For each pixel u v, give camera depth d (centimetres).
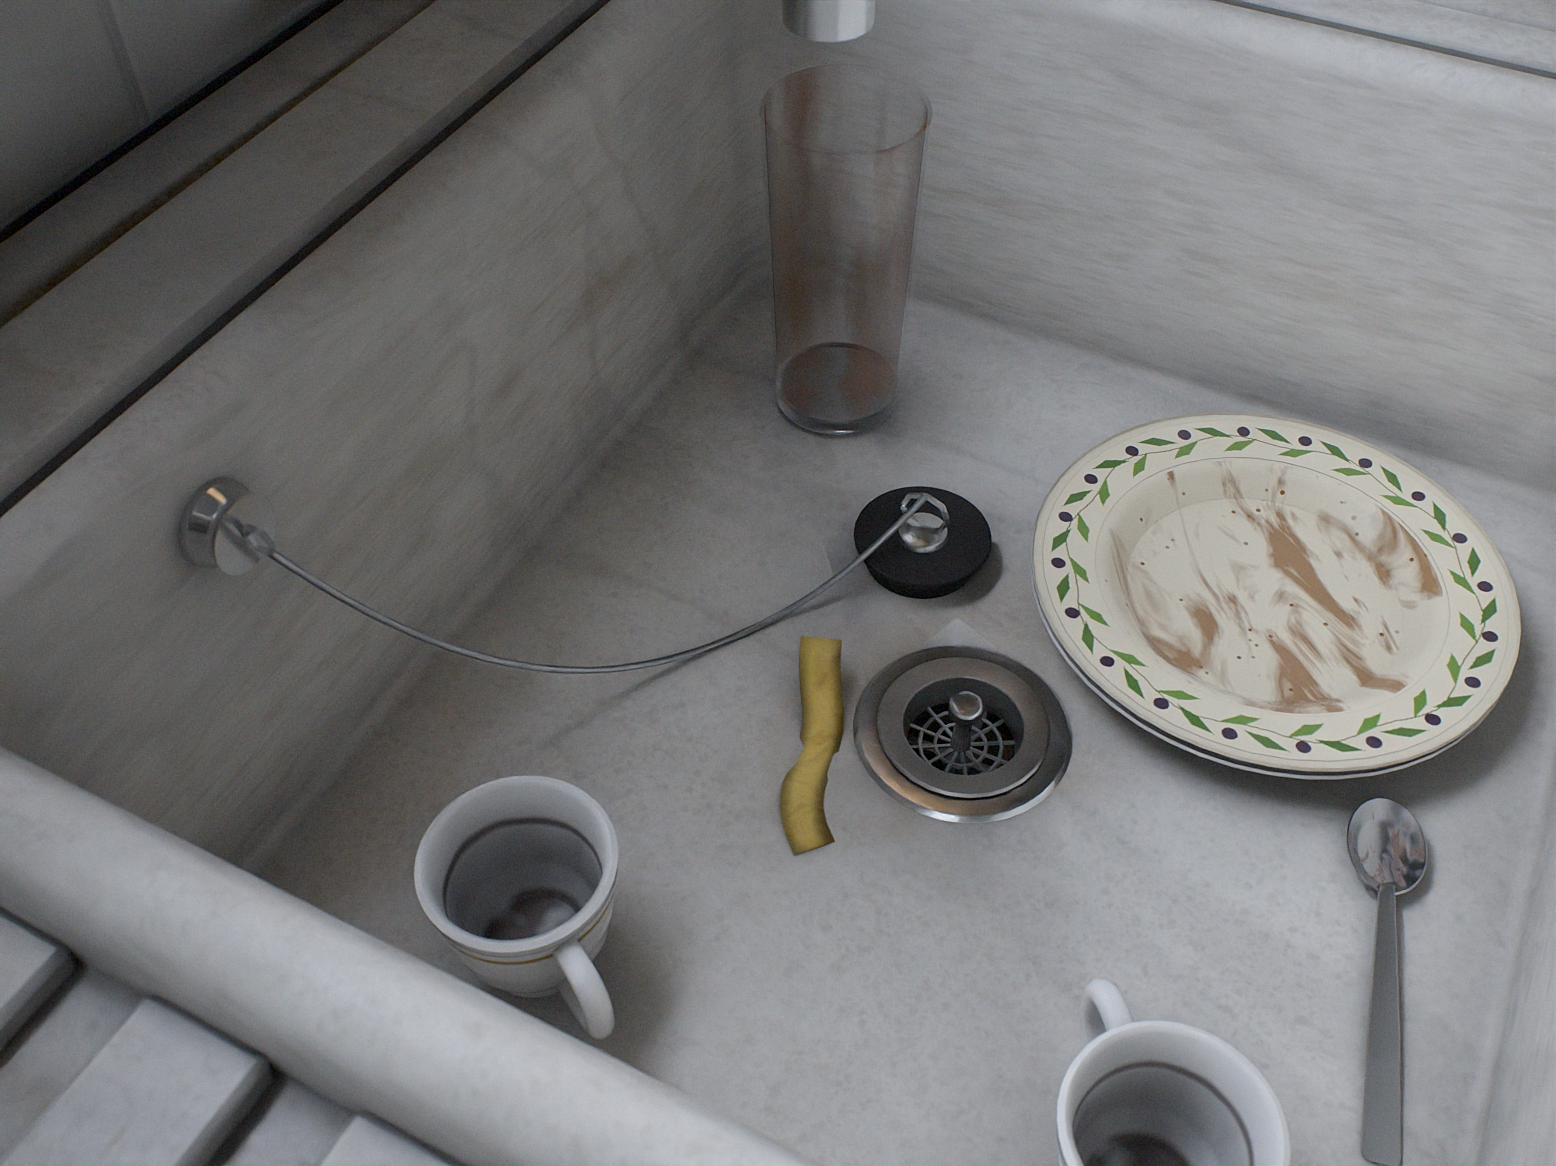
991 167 67.2
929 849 54.0
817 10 37.6
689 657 59.9
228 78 57.5
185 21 53.4
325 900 52.7
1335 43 57.4
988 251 70.4
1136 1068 44.5
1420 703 55.5
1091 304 69.7
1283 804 55.2
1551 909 48.6
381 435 52.0
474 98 55.4
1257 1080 42.4
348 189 51.1
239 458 45.7
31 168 49.7
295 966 31.9
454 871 49.3
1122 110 62.3
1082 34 60.9
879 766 56.2
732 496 65.9
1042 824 54.7
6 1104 32.6
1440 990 50.3
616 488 66.2
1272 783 55.8
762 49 67.4
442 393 54.6
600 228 61.0
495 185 53.1
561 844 50.8
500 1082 30.2
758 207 73.5
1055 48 61.8
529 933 51.1
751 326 73.6
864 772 56.2
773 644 60.3
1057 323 71.4
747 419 69.2
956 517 63.0
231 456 45.3
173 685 46.5
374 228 49.5
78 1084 32.1
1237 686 57.5
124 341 45.7
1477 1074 48.3
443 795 55.6
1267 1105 42.0
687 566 63.1
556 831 50.4
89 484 41.6
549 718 57.9
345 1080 31.1
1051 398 70.1
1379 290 62.5
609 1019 45.8
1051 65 62.4
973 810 54.9
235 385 45.0
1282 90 58.6
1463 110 55.9
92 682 43.2
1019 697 58.1
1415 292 61.8
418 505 55.7
